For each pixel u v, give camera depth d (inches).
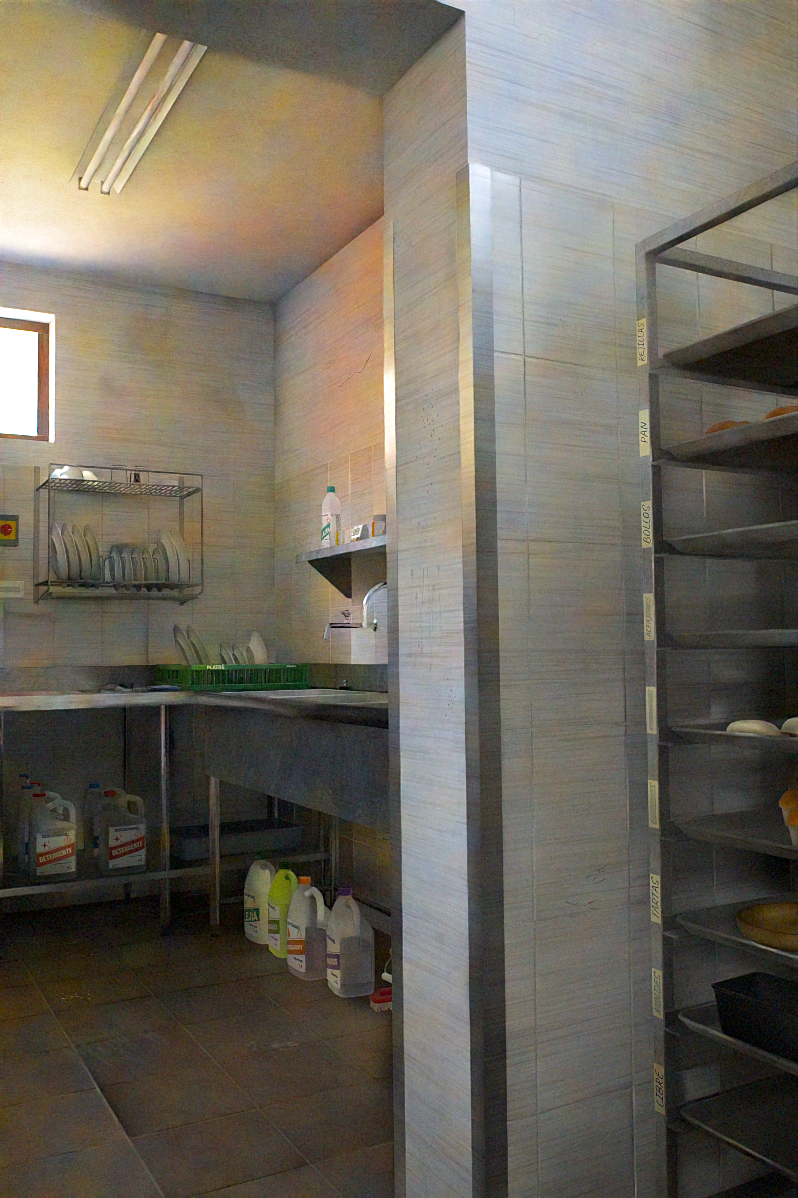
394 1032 72.38
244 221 153.86
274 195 145.19
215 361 184.61
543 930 65.00
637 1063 68.20
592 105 70.56
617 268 70.72
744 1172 72.48
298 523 179.00
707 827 64.71
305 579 176.04
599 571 68.63
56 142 128.92
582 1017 66.17
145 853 151.32
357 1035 109.65
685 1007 64.11
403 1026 71.28
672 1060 63.53
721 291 75.57
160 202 146.84
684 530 72.55
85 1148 85.04
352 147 131.55
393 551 73.34
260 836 161.79
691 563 72.72
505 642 64.67
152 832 174.85
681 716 71.56
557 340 67.86
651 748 64.61
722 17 77.35
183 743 178.27
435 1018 67.58
